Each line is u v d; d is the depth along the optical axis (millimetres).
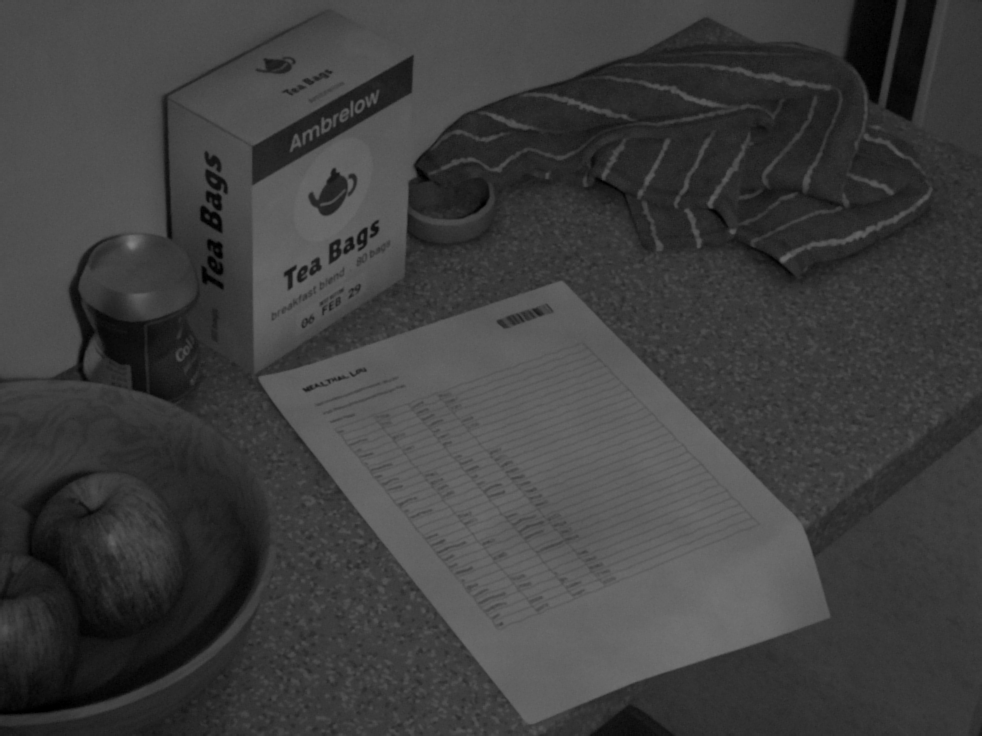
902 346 1433
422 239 1488
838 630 1880
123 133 1319
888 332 1443
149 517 1165
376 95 1345
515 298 1447
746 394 1390
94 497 1186
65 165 1297
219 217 1327
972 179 1572
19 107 1249
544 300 1447
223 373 1378
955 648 1794
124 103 1308
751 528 1302
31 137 1267
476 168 1508
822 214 1498
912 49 1682
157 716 1111
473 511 1300
